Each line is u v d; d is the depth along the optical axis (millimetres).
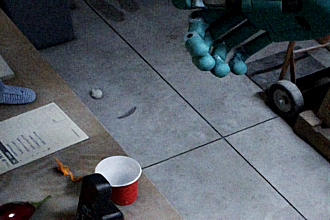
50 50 2439
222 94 2352
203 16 555
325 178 2114
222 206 1998
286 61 2132
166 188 2028
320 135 2102
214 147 2167
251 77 2422
